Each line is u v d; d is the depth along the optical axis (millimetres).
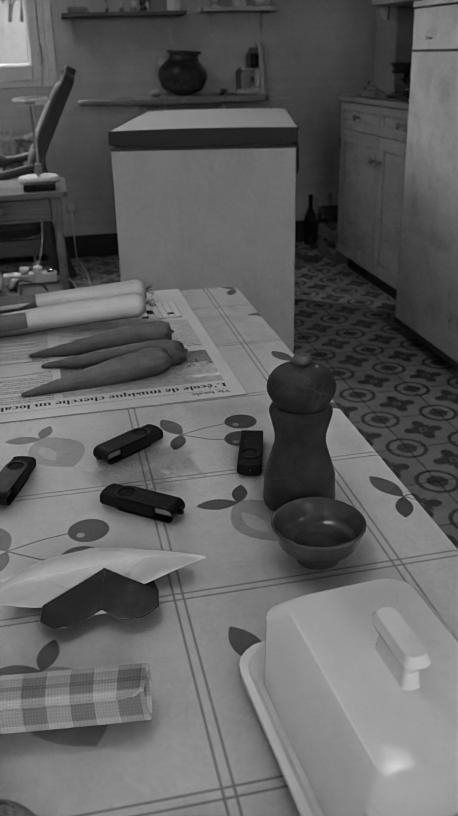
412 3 3441
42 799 355
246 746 382
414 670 323
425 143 2672
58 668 434
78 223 4418
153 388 796
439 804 287
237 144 2455
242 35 4187
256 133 2427
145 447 676
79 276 4109
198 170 2485
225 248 2590
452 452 2222
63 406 761
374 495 597
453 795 289
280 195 2510
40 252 3345
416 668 321
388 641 336
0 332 944
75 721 379
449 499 1991
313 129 4482
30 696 375
